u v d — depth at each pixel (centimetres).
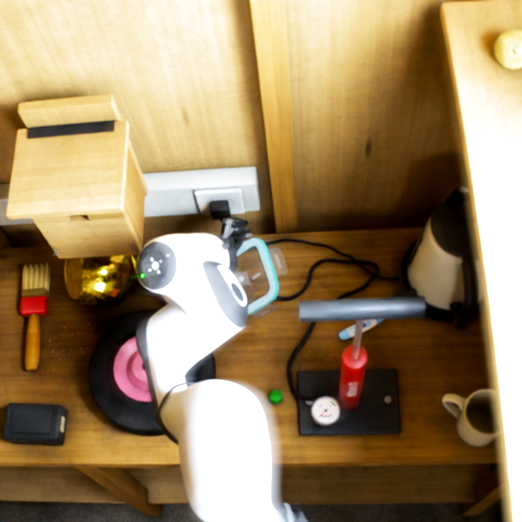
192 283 112.0
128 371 146.9
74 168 120.1
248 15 107.8
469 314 128.4
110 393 146.8
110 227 127.9
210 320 112.7
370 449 137.7
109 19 109.7
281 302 151.9
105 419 149.3
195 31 111.3
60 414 146.8
